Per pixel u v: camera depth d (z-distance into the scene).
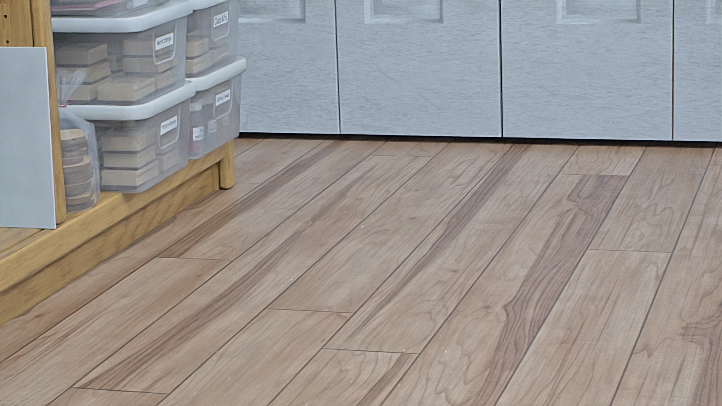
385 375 1.892
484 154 2.991
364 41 3.082
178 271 2.332
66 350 2.018
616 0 2.945
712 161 2.873
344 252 2.397
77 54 2.357
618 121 2.991
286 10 3.114
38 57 2.154
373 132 3.118
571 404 1.784
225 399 1.836
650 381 1.843
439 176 2.837
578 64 2.987
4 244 2.126
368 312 2.120
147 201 2.475
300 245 2.442
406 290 2.206
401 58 3.071
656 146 3.004
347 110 3.121
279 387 1.866
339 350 1.981
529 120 3.034
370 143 3.118
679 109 2.958
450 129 3.077
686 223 2.483
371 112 3.110
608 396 1.803
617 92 2.980
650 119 2.975
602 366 1.895
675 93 2.953
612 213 2.556
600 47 2.970
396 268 2.308
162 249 2.448
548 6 2.977
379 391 1.843
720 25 2.906
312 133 3.228
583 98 2.999
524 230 2.478
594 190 2.702
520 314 2.090
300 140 3.168
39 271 2.214
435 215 2.583
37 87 2.162
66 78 2.369
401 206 2.645
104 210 2.335
